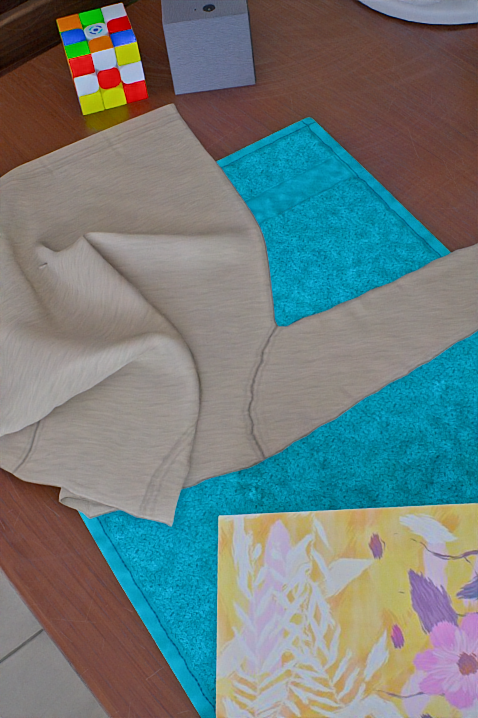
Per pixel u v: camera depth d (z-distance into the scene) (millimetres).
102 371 685
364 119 843
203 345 720
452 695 536
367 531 582
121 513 653
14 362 697
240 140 844
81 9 1050
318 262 756
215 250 762
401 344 703
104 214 803
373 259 752
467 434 660
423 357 695
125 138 856
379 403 680
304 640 556
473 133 821
